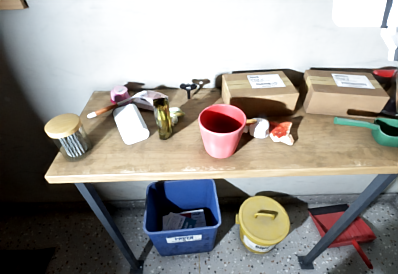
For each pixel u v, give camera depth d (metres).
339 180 1.174
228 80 0.661
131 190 1.206
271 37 0.662
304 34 0.657
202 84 0.767
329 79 0.652
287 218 1.042
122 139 0.598
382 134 0.534
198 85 0.769
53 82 0.752
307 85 0.665
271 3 0.600
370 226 1.207
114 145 0.583
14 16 0.612
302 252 1.121
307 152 0.549
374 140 0.573
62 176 0.516
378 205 1.293
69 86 0.764
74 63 0.708
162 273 1.070
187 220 1.136
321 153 0.546
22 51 0.678
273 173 0.520
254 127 0.548
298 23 0.636
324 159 0.532
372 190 0.638
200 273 1.066
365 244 1.141
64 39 0.656
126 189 1.199
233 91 0.618
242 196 1.267
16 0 0.570
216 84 0.768
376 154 0.539
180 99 0.727
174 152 0.560
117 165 0.534
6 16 0.612
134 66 0.718
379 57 0.710
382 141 0.546
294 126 0.619
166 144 0.581
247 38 0.663
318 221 1.229
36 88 0.767
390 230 1.189
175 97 0.736
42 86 0.762
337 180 1.174
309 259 1.021
